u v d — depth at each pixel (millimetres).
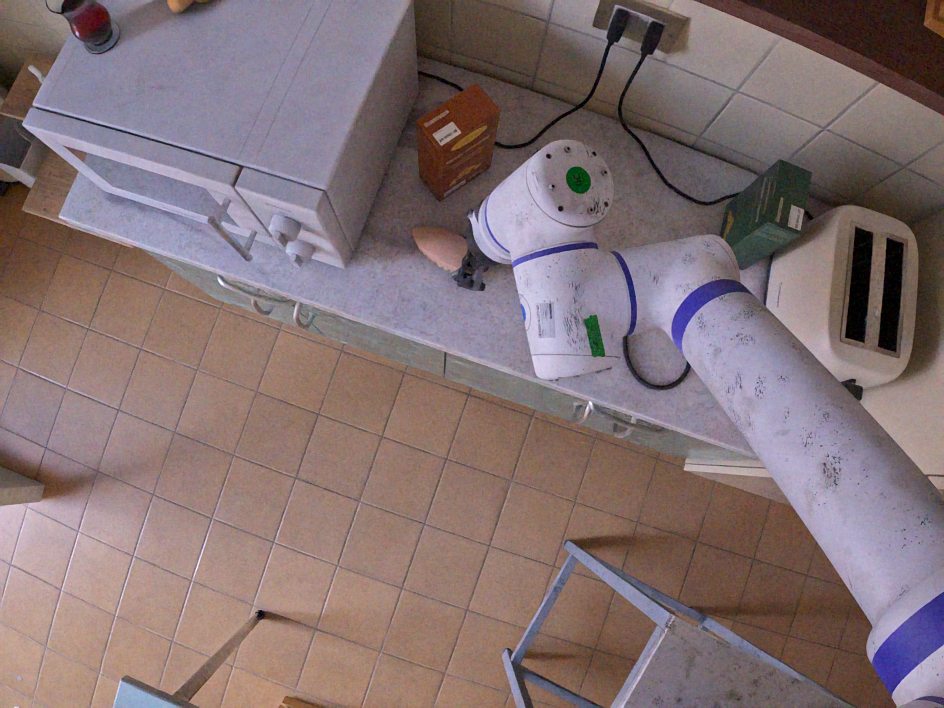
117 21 748
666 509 1829
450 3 891
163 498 1777
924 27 415
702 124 975
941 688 300
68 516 1756
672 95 931
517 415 1847
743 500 1841
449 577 1783
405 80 897
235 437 1808
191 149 732
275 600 1755
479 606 1775
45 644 1703
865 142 850
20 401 1792
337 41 753
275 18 755
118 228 977
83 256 1856
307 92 743
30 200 1618
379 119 840
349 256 956
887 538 381
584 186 641
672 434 1310
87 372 1812
